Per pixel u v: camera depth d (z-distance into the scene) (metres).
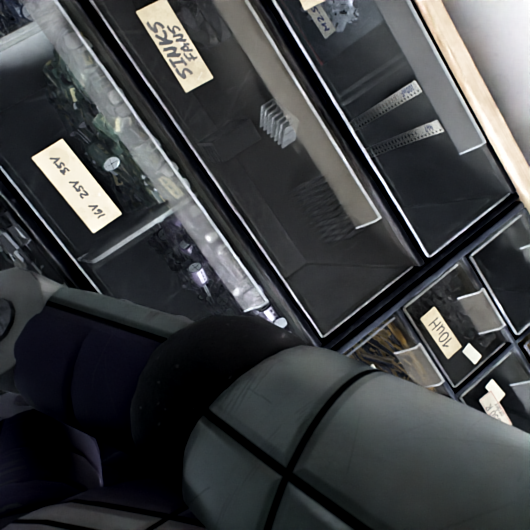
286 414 0.054
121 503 0.060
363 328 0.339
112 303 0.078
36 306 0.082
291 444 0.051
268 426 0.054
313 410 0.054
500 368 0.407
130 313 0.076
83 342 0.075
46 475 0.076
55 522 0.059
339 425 0.051
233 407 0.058
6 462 0.080
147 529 0.055
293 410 0.054
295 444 0.051
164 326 0.072
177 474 0.063
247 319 0.070
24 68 0.333
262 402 0.056
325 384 0.057
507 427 0.053
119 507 0.060
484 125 0.360
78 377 0.073
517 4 0.402
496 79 0.454
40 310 0.081
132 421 0.067
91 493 0.064
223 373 0.062
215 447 0.056
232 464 0.053
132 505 0.060
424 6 0.340
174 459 0.063
